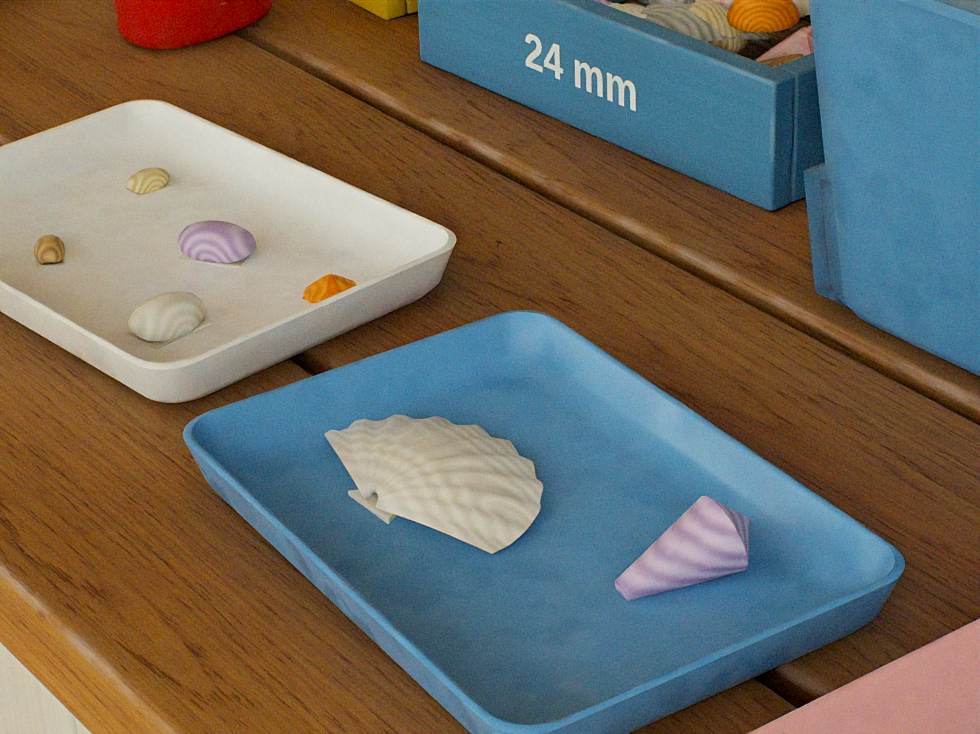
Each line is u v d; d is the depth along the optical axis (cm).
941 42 75.3
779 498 72.1
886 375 83.0
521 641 68.1
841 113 80.5
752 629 68.2
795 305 86.1
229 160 95.9
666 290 87.4
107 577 72.3
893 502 74.5
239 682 67.5
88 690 69.8
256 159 94.7
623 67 96.5
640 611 69.1
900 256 81.1
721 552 69.5
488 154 99.0
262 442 77.3
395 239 89.3
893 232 80.9
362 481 75.0
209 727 65.7
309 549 69.3
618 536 72.6
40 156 96.4
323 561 68.7
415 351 79.9
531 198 94.6
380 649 68.6
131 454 78.6
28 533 74.6
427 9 105.6
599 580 70.6
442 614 69.4
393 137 100.3
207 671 68.0
